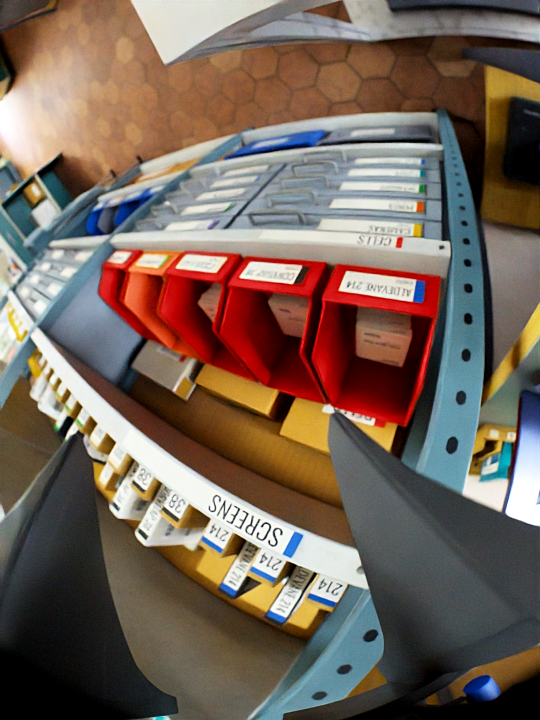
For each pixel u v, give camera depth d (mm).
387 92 710
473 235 274
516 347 219
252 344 476
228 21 106
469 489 360
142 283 575
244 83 870
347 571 117
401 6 332
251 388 557
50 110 1279
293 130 889
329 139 737
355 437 59
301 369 537
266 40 193
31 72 964
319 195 474
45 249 986
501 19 261
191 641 151
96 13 614
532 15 184
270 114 959
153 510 213
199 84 924
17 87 1102
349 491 59
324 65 714
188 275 435
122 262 561
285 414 566
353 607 245
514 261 652
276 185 553
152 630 143
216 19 106
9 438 405
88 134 1392
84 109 1207
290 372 540
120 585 214
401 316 362
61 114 1290
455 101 621
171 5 98
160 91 999
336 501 415
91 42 775
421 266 299
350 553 126
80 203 1207
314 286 342
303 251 369
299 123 856
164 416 641
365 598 102
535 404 212
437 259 280
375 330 360
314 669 61
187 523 200
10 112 1393
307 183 519
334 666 58
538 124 396
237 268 417
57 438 645
